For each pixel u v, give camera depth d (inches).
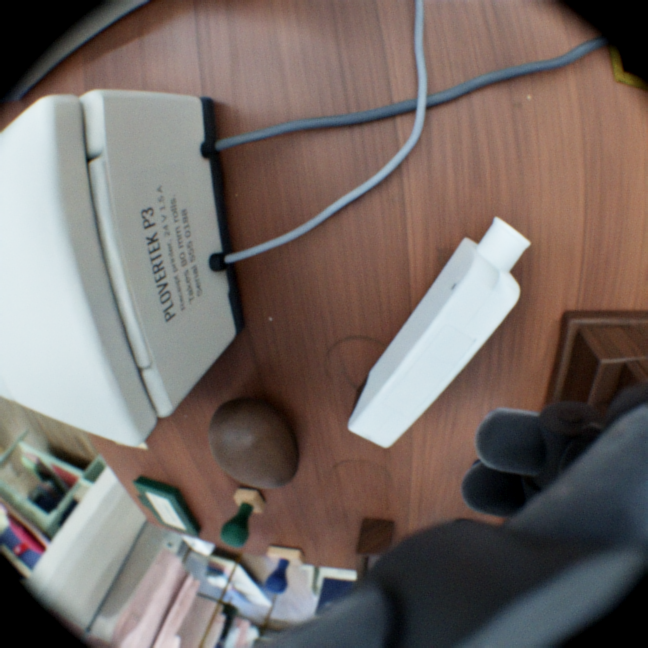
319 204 7.33
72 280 3.76
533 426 2.63
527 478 2.97
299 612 122.68
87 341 4.14
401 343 7.35
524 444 2.61
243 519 11.50
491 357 8.13
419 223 7.08
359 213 7.25
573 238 6.36
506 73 4.90
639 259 6.03
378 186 6.90
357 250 7.64
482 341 6.02
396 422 7.26
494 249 5.78
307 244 7.81
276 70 6.03
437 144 6.22
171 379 5.88
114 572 63.05
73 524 57.83
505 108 5.50
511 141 5.80
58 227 3.41
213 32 5.68
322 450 10.77
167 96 4.88
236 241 8.11
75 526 57.41
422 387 6.73
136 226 4.77
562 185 5.91
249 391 10.23
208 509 14.60
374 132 6.37
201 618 74.60
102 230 4.22
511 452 2.67
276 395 10.06
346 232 7.50
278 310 8.75
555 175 5.86
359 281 7.97
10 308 4.35
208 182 6.65
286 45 5.71
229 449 8.35
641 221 5.62
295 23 5.41
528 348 7.80
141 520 78.39
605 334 6.13
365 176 6.85
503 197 6.40
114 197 4.20
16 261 3.79
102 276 4.27
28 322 4.33
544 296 7.13
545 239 6.55
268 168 7.14
